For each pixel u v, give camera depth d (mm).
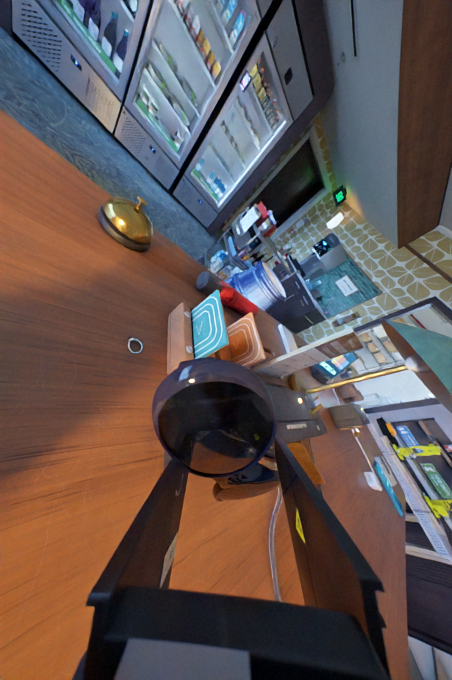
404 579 500
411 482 1477
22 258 194
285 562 256
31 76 1784
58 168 288
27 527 125
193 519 195
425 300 2681
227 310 489
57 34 1832
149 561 55
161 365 253
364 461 756
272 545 238
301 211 4258
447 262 2672
